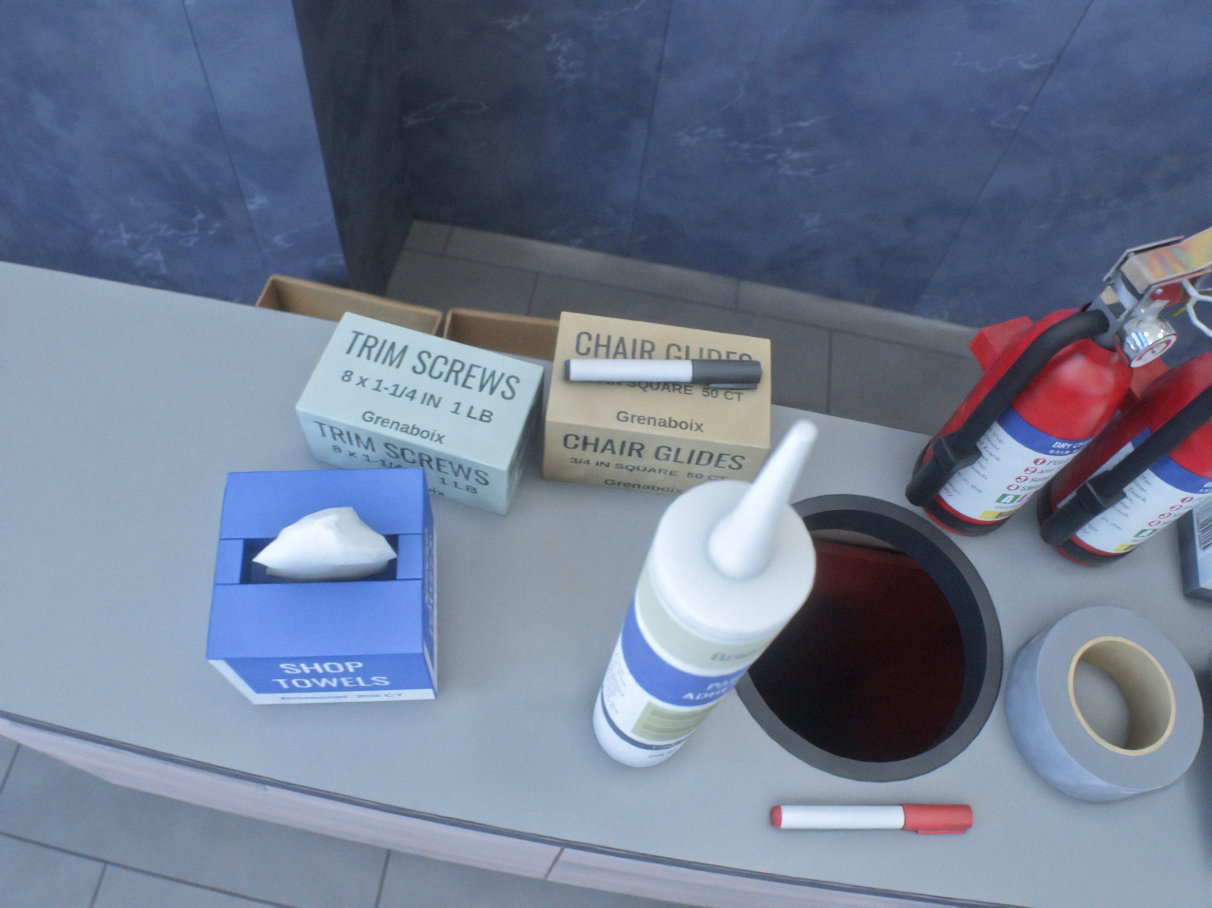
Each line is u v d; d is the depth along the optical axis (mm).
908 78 1412
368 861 1276
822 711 1257
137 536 613
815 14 1344
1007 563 672
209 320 709
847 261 1797
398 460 620
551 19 1428
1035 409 542
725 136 1581
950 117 1461
